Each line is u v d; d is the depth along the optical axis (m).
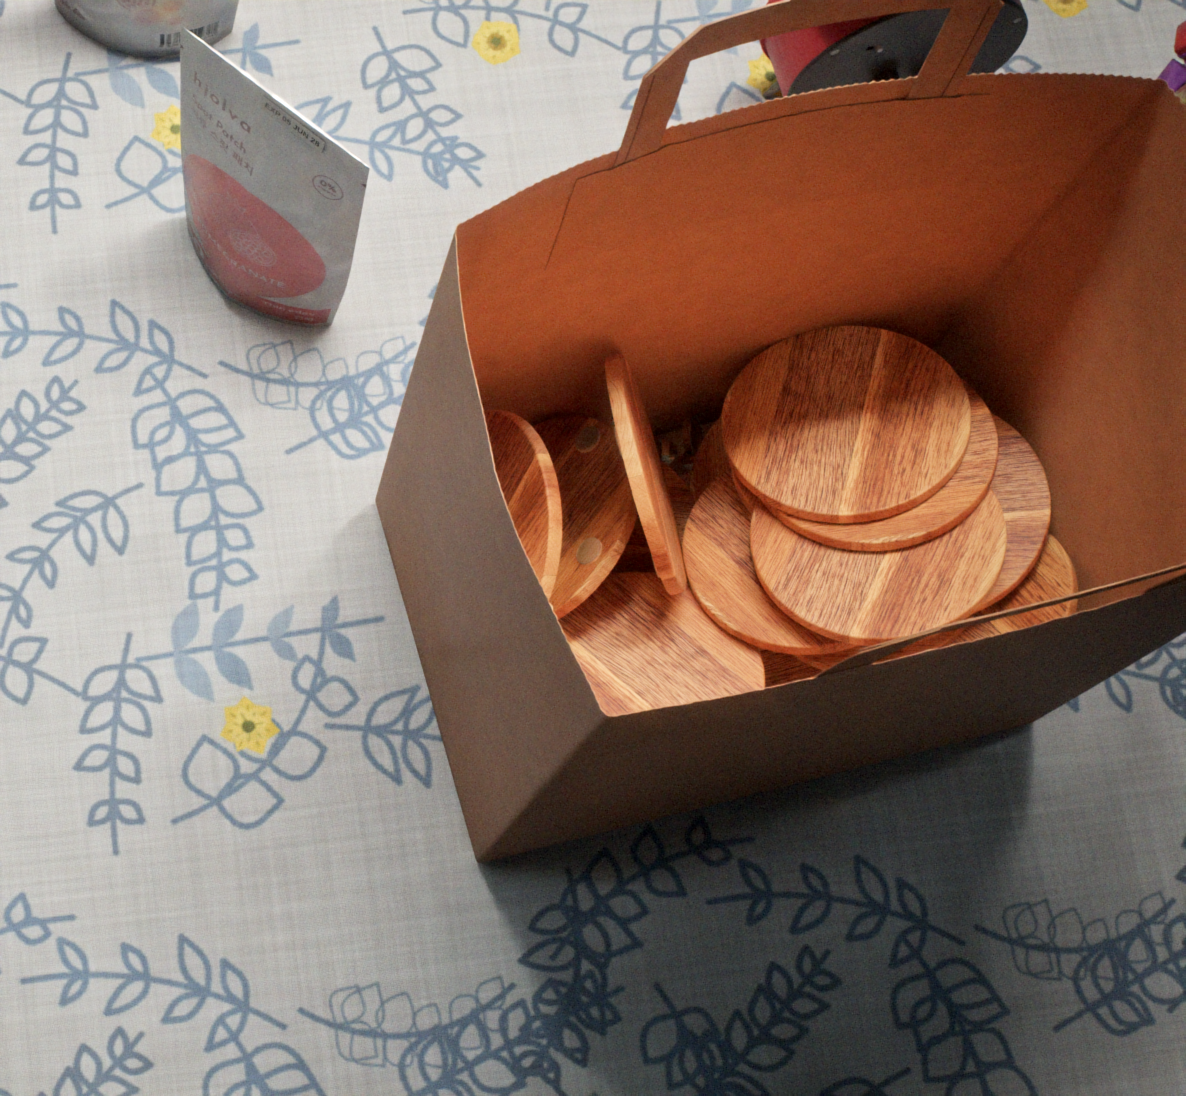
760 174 0.732
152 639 0.914
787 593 0.815
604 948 0.872
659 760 0.715
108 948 0.870
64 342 0.958
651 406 0.911
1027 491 0.834
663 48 1.012
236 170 0.871
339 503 0.934
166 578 0.923
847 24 0.897
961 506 0.808
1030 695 0.809
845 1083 0.854
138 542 0.928
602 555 0.825
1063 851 0.886
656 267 0.781
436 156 0.991
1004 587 0.821
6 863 0.881
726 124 0.694
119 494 0.935
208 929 0.873
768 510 0.840
